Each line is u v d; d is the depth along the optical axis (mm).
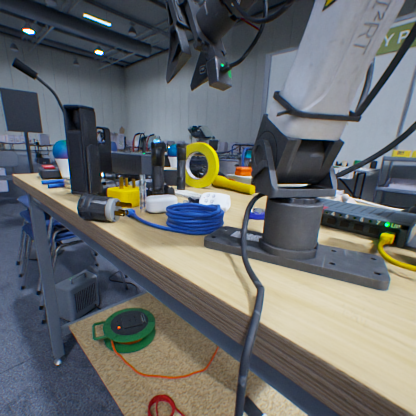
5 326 1352
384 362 155
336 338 173
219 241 315
